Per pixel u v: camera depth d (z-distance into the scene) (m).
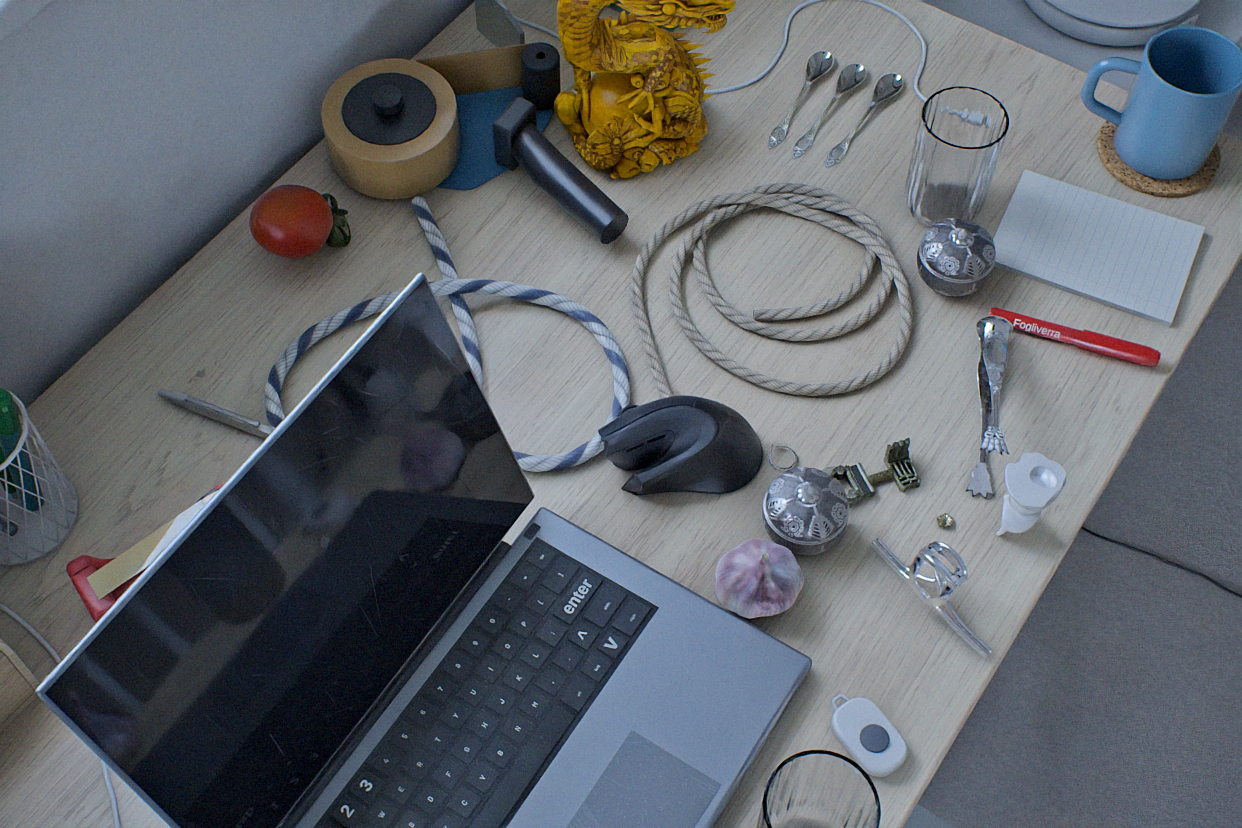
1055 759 1.704
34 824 0.913
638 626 0.968
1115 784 1.688
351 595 0.890
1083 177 1.208
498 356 1.109
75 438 1.069
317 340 1.112
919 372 1.101
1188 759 1.704
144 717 0.783
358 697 0.918
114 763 0.775
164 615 0.776
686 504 1.038
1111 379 1.097
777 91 1.264
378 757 0.918
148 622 0.769
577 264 1.158
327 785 0.910
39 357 1.097
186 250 1.183
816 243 1.170
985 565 1.011
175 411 1.082
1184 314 1.130
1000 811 1.671
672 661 0.955
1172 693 1.749
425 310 0.879
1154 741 1.716
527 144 1.172
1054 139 1.232
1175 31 1.161
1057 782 1.689
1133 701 1.744
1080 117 1.246
